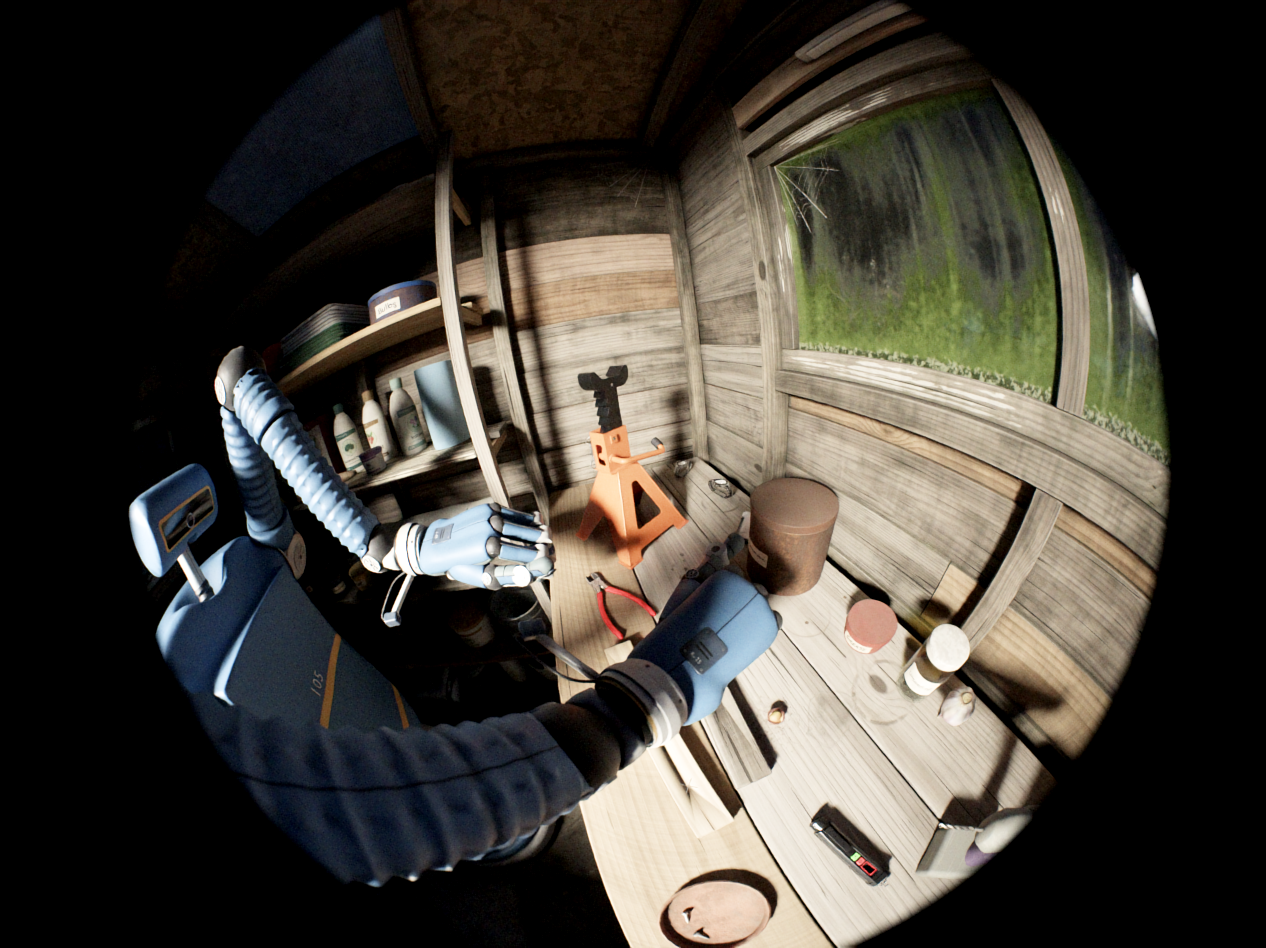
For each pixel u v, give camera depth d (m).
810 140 0.255
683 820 0.166
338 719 0.182
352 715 0.221
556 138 0.542
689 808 0.172
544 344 0.858
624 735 0.165
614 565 0.625
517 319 0.804
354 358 0.557
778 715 0.267
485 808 0.054
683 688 0.208
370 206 0.301
